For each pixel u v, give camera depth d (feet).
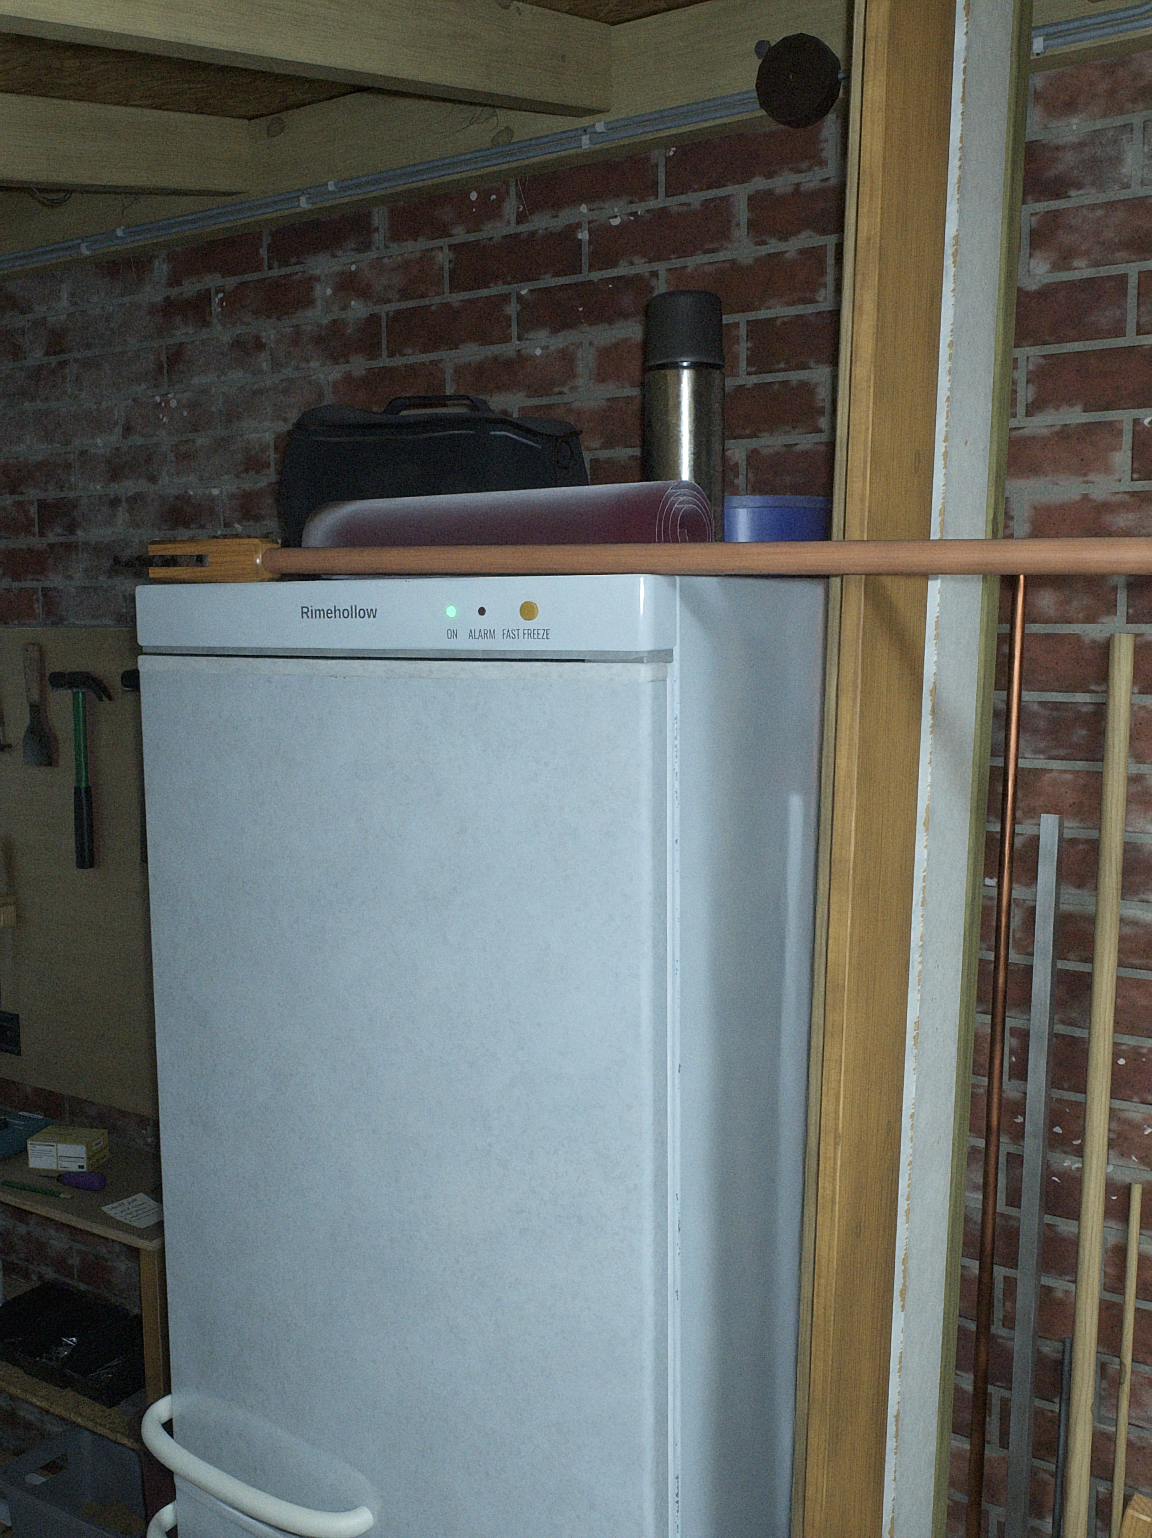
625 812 3.824
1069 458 5.123
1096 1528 5.470
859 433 3.518
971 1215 5.611
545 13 5.365
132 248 7.374
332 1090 4.407
